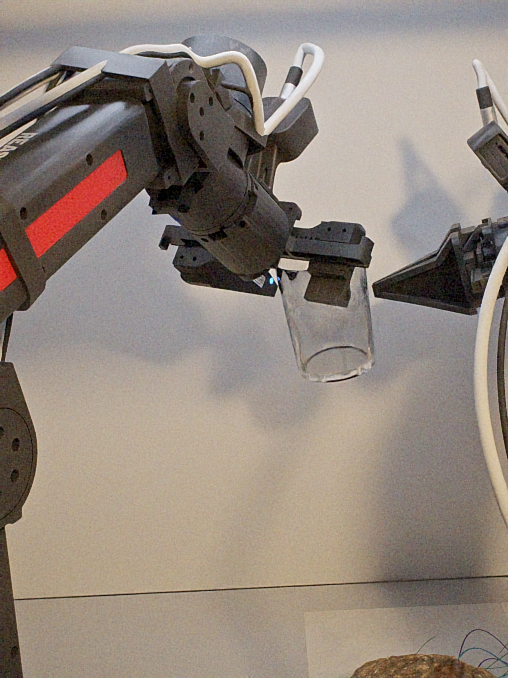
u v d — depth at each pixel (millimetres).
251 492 1028
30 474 457
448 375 992
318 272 721
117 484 1025
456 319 976
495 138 759
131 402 1000
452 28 899
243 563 1051
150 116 569
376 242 954
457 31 899
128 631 996
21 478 451
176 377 992
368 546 1046
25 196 468
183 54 625
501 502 515
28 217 469
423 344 983
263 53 904
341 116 920
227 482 1025
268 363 988
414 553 1048
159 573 1054
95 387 995
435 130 924
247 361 988
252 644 964
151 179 571
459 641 951
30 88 559
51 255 488
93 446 1013
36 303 970
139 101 556
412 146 928
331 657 938
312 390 996
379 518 1037
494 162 763
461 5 893
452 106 918
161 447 1013
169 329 978
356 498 1030
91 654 963
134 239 953
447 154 930
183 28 898
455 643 948
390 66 908
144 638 983
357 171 935
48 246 487
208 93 598
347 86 913
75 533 1041
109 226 949
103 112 541
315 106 918
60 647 976
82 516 1035
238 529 1040
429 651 938
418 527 1040
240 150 660
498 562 1051
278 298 969
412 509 1034
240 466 1020
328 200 942
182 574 1055
